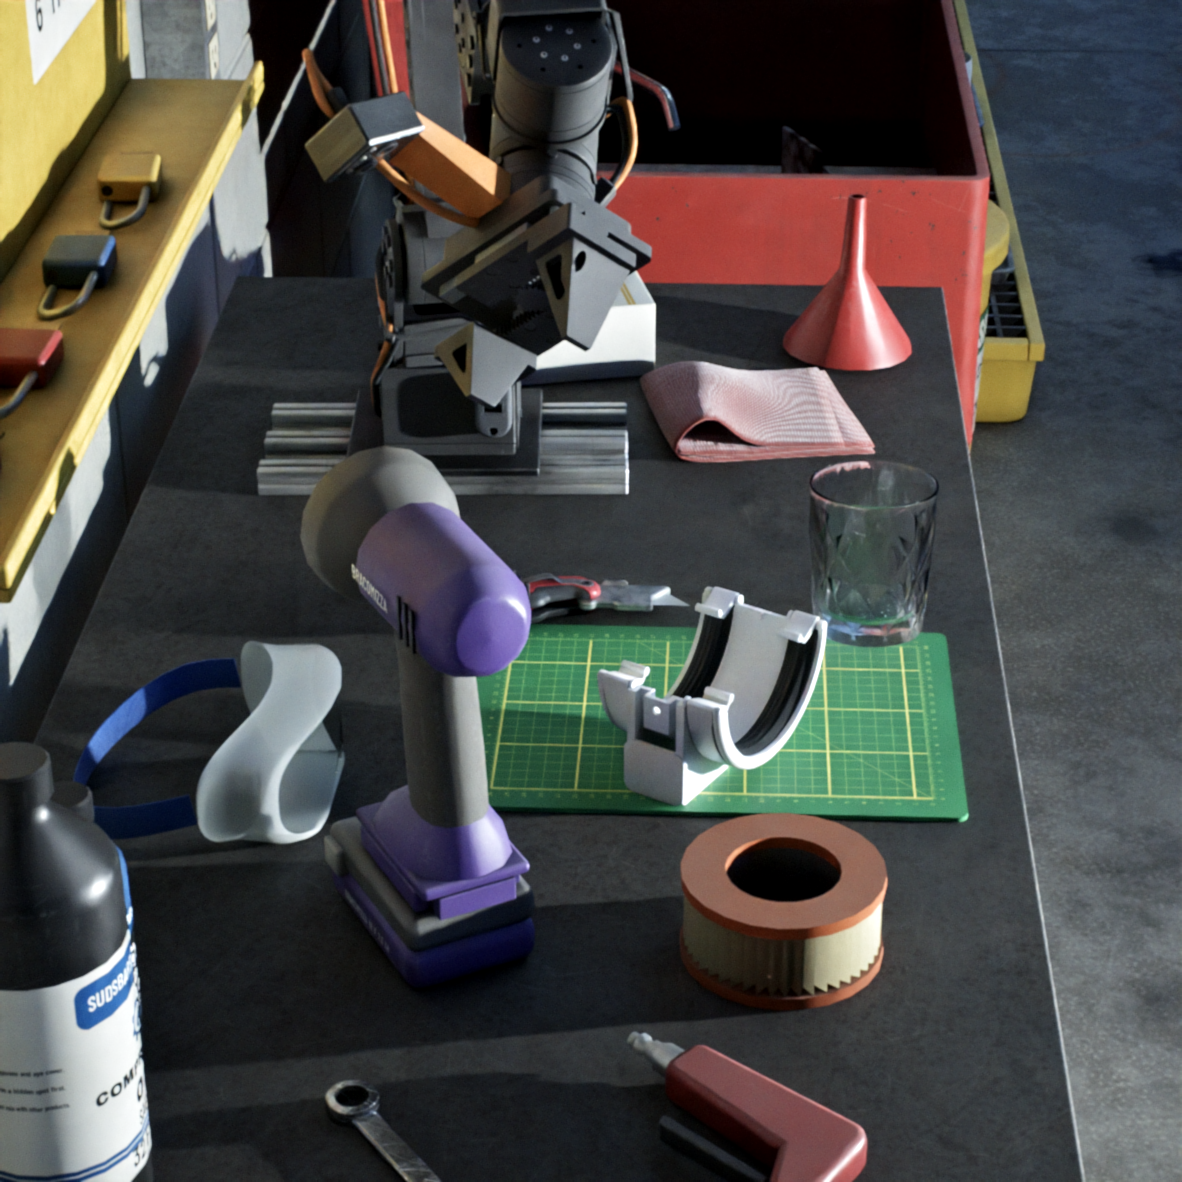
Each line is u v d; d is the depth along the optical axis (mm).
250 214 2602
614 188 1474
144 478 2150
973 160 2612
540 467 1980
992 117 5475
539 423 2031
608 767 1657
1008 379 4171
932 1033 1434
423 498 1429
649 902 1539
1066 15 6076
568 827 1606
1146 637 3632
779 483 2002
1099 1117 2772
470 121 3046
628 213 2589
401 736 1695
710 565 1891
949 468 2022
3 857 1206
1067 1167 1341
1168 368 4396
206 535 1933
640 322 2148
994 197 4704
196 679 1699
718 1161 1322
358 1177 1337
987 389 4183
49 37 1768
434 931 1450
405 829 1452
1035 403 4281
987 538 3882
